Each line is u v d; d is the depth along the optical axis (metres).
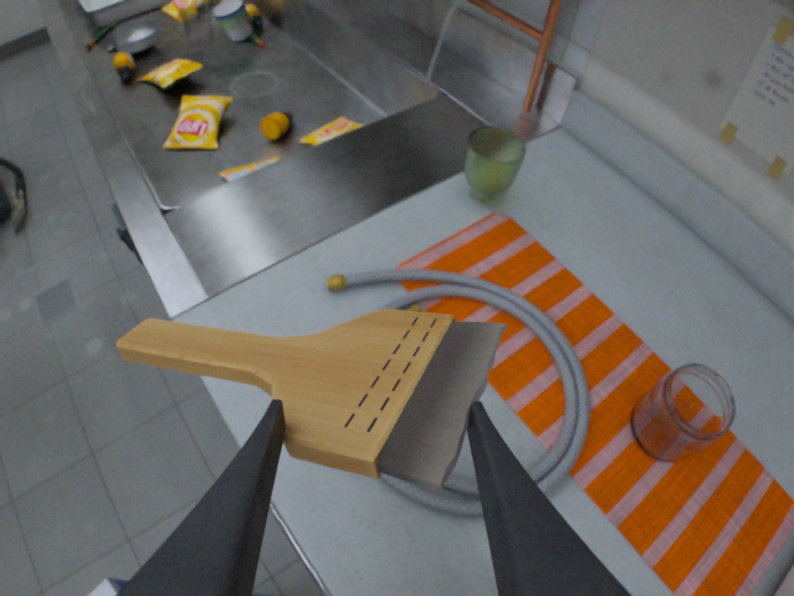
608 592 0.101
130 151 0.748
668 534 0.456
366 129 0.798
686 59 0.595
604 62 0.711
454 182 0.734
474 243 0.664
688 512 0.469
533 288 0.627
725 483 0.487
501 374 0.555
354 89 1.119
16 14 2.503
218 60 1.188
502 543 0.119
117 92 1.100
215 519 0.117
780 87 0.503
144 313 1.602
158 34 1.212
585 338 0.588
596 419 0.528
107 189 1.935
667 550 0.446
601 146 0.784
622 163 0.765
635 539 0.453
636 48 0.652
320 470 0.484
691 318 0.617
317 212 0.684
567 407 0.523
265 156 0.970
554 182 0.750
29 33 2.642
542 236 0.682
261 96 1.094
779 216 0.590
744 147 0.589
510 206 0.712
